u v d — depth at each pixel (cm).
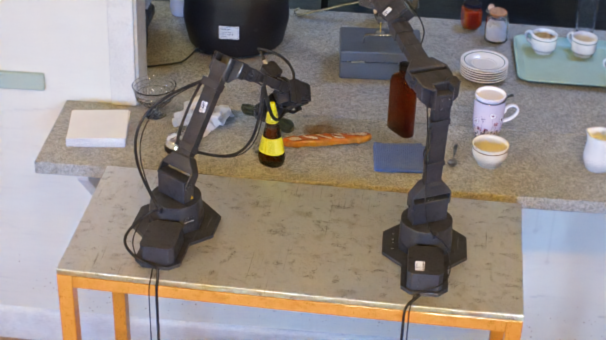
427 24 425.0
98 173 342.6
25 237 400.3
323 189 330.8
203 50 397.6
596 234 381.0
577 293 392.6
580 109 377.2
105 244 306.6
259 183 332.4
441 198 302.3
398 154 349.6
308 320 406.9
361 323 405.7
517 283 297.9
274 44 399.1
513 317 287.7
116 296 355.4
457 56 404.9
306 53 403.3
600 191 337.9
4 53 367.2
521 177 342.8
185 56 399.1
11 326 417.6
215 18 387.9
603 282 389.7
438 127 289.7
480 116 351.5
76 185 388.5
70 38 362.8
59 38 363.1
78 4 357.1
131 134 356.5
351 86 384.9
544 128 366.5
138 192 327.0
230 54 394.4
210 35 391.3
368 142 356.4
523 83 390.4
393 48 387.2
